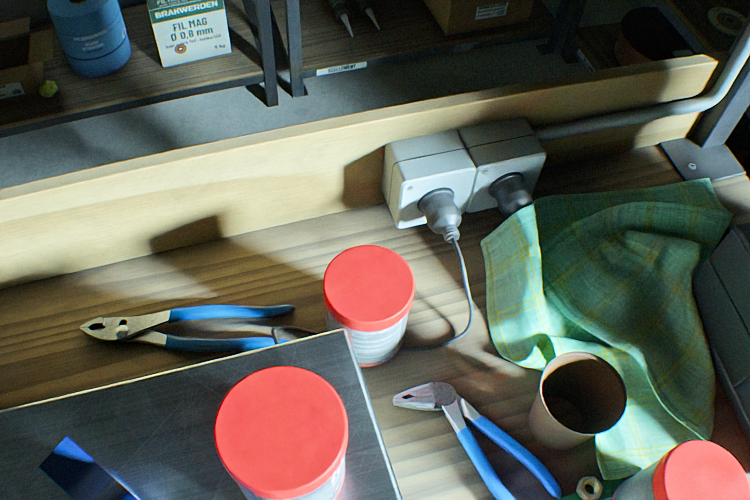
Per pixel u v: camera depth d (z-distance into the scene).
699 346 0.616
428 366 0.618
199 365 0.492
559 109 0.672
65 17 1.726
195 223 0.655
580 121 0.684
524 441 0.581
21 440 0.454
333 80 2.142
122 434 0.460
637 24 2.020
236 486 0.444
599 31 2.150
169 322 0.623
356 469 0.454
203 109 2.056
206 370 0.490
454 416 0.582
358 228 0.701
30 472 0.441
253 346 0.614
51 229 0.597
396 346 0.602
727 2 1.661
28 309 0.636
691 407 0.591
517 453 0.564
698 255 0.644
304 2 2.177
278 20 2.121
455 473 0.564
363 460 0.457
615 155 0.771
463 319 0.646
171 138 1.987
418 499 0.551
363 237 0.695
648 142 0.774
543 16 2.180
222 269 0.669
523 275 0.629
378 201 0.715
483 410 0.596
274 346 0.503
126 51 1.934
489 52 2.245
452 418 0.581
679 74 0.679
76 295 0.647
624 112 0.695
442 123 0.638
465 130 0.650
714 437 0.584
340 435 0.370
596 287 0.659
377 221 0.707
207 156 0.582
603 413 0.555
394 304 0.541
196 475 0.447
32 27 2.043
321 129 0.601
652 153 0.775
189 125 2.018
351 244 0.690
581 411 0.594
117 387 0.480
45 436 0.456
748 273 0.545
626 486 0.526
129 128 2.006
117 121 2.022
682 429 0.587
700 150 0.776
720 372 0.604
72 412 0.467
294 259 0.678
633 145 0.769
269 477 0.355
